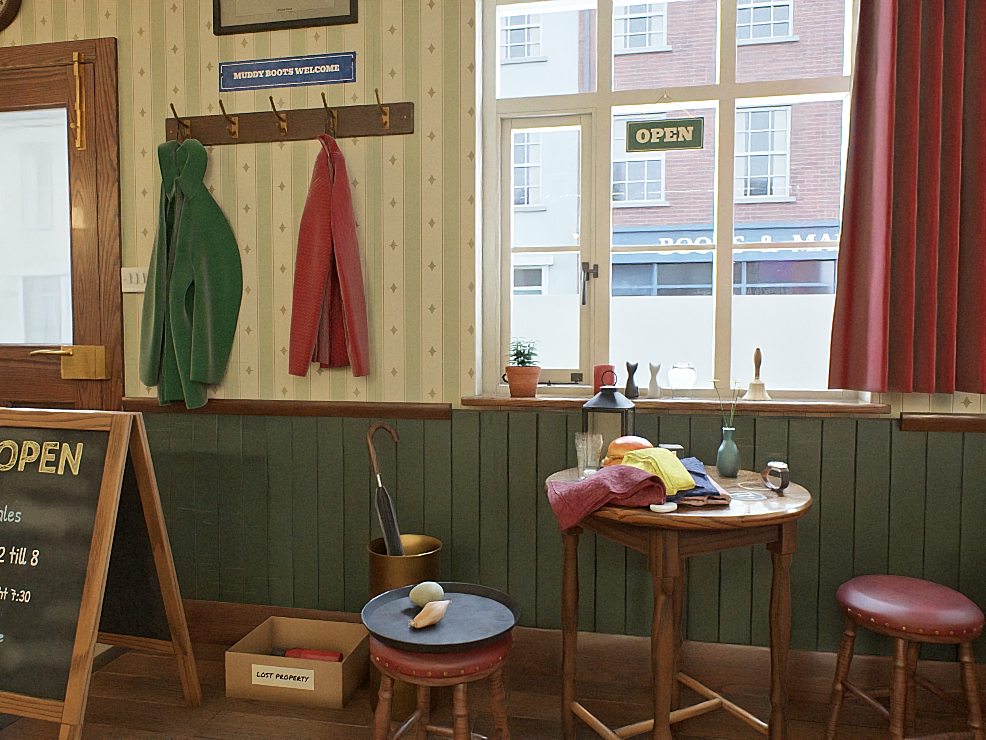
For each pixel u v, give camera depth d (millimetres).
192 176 2364
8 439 1874
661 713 1451
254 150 2392
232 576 2481
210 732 1931
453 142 2257
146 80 2459
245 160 2400
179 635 1995
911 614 1634
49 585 1749
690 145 2202
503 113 2332
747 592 2143
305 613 2419
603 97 2266
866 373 1894
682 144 2207
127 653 2421
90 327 2527
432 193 2278
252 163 2396
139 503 1891
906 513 2046
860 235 1945
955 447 2013
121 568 1979
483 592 1699
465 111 2245
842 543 2083
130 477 1873
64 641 1706
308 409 2376
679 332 2286
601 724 1662
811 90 2145
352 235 2234
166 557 1922
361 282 2263
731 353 2258
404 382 2325
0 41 2567
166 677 2245
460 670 1409
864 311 1907
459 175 2258
